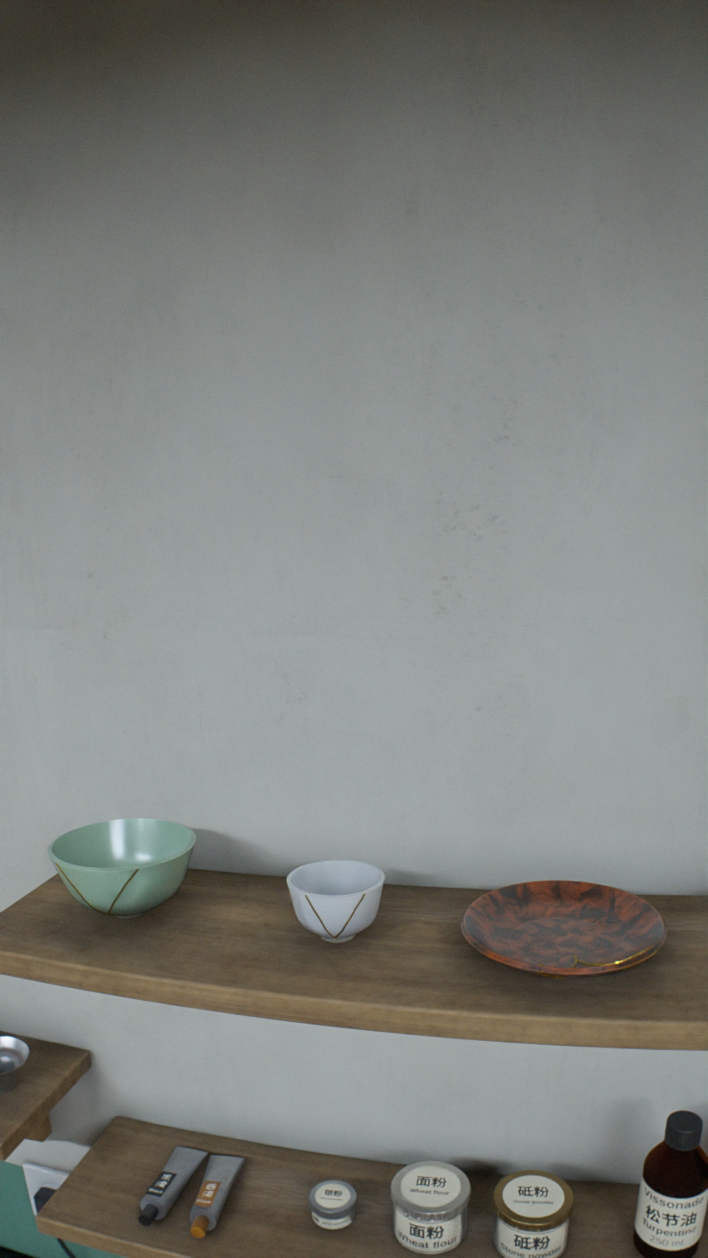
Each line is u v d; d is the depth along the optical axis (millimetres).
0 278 765
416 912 673
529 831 700
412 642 706
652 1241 604
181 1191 730
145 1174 753
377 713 721
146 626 766
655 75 599
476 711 700
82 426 760
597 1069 708
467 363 668
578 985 543
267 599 734
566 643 675
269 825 759
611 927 607
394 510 697
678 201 609
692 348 622
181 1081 821
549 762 689
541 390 656
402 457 690
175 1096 826
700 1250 612
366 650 717
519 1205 636
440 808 717
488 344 662
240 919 670
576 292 639
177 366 730
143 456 748
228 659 749
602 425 647
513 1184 663
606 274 631
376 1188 732
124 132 717
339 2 653
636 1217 627
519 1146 736
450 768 711
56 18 720
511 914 636
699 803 661
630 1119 706
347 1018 541
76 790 807
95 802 803
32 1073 795
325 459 707
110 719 787
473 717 701
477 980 560
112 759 792
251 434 720
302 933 643
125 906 636
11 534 792
